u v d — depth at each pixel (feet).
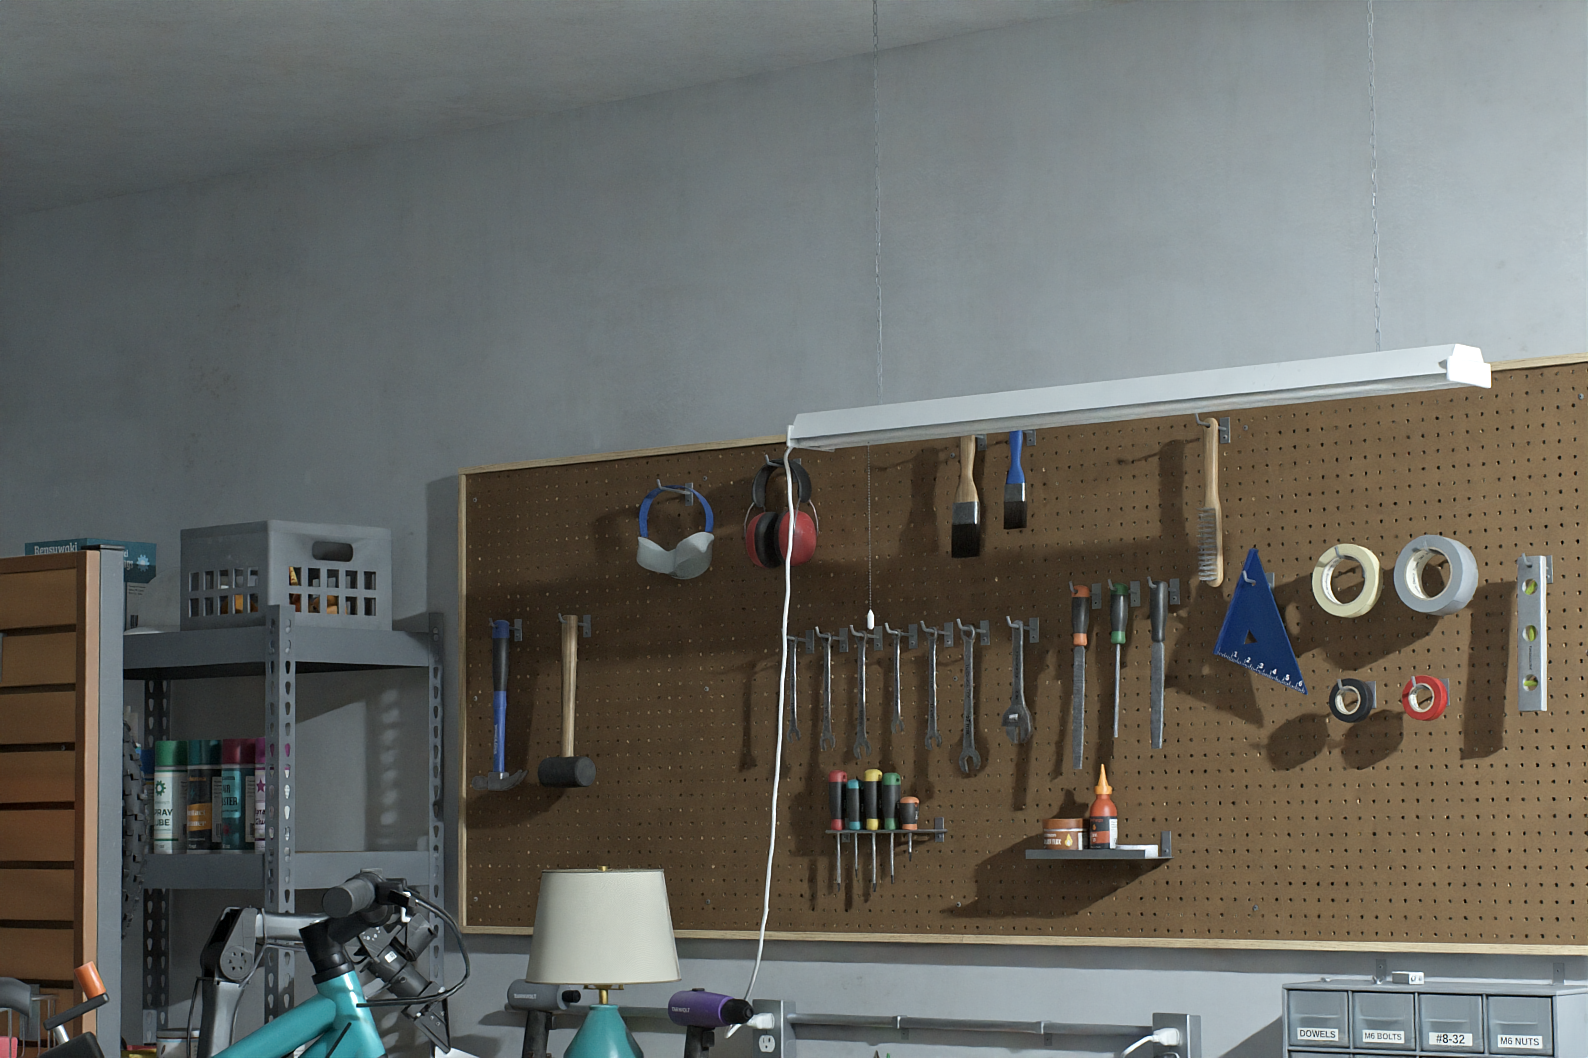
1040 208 18.798
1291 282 17.739
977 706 18.761
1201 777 17.807
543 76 20.200
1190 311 18.127
